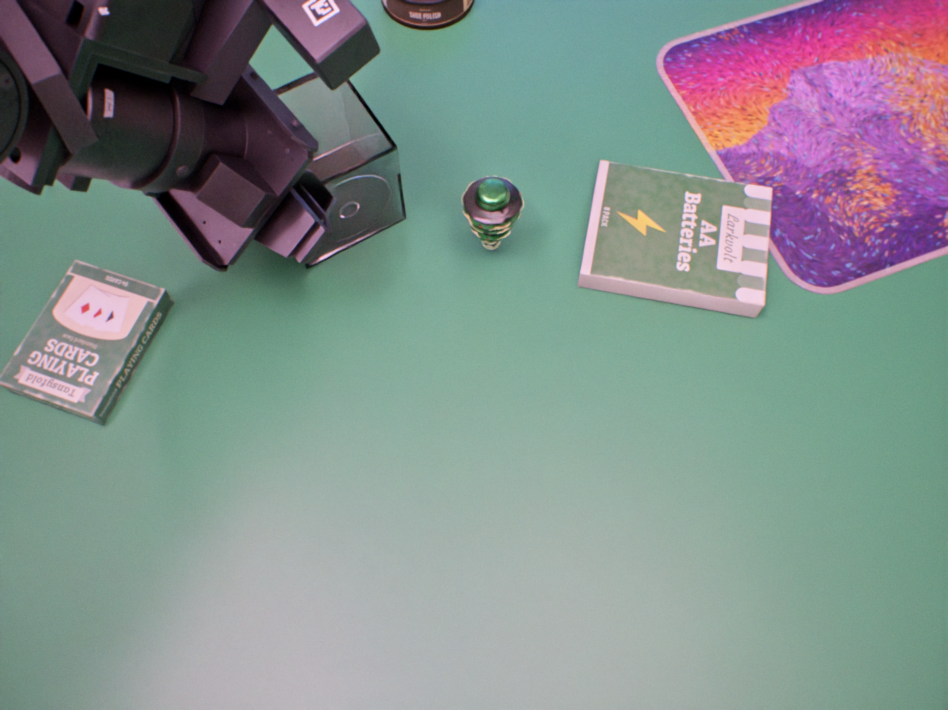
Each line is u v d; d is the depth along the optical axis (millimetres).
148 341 502
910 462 472
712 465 472
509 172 561
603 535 455
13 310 517
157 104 366
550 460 474
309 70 601
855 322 511
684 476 469
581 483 468
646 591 442
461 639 432
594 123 579
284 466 473
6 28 307
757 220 520
